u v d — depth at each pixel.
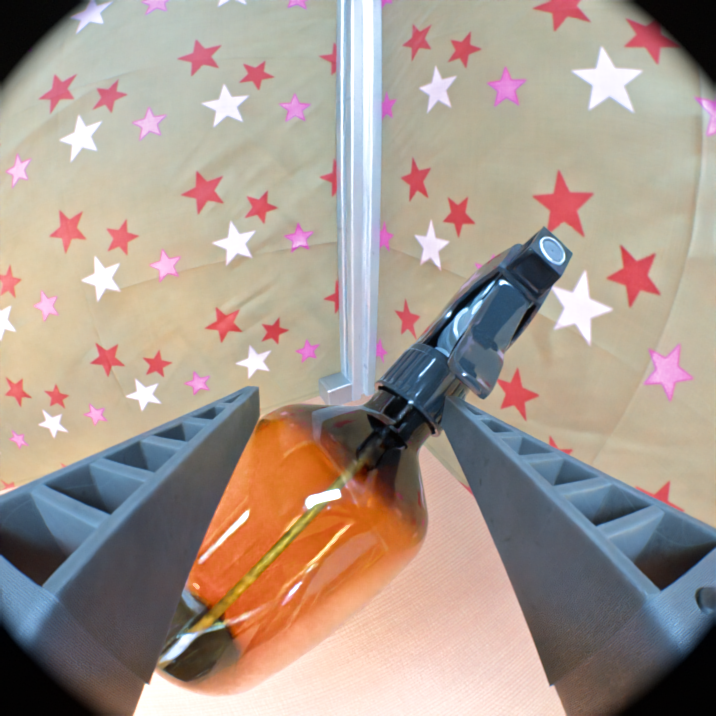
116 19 0.106
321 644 0.195
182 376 0.363
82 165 0.186
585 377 0.185
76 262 0.230
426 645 0.191
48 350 0.244
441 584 0.246
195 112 0.224
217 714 0.115
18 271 0.187
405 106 0.252
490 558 0.264
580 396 0.192
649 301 0.129
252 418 0.089
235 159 0.275
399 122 0.269
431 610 0.223
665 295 0.118
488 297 0.085
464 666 0.167
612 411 0.168
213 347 0.369
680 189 0.087
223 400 0.079
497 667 0.159
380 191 0.339
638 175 0.108
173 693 0.121
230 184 0.287
